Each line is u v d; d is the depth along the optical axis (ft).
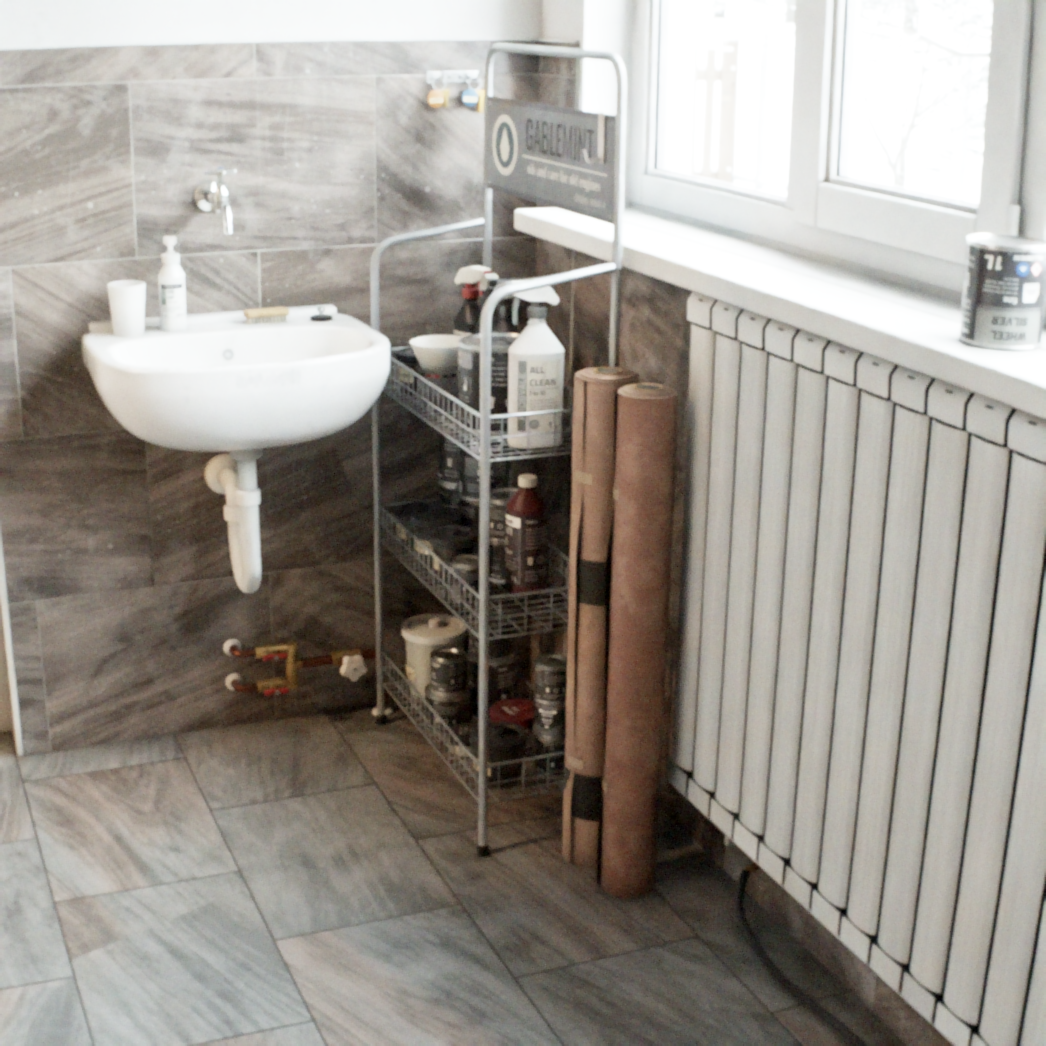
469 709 10.787
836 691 7.841
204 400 9.313
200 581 11.180
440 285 11.203
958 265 7.602
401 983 8.578
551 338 9.265
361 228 10.859
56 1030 8.061
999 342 6.521
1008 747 6.466
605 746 9.279
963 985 6.887
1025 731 6.357
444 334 11.326
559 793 10.702
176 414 9.341
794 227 8.920
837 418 7.367
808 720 7.901
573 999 8.459
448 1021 8.255
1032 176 7.020
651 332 9.876
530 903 9.379
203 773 10.880
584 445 8.980
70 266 10.179
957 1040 6.964
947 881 6.952
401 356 10.521
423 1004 8.396
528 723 10.499
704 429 8.604
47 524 10.630
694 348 8.568
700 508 8.745
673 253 8.837
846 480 7.392
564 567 11.560
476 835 10.145
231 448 9.647
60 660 10.948
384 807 10.478
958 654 6.700
